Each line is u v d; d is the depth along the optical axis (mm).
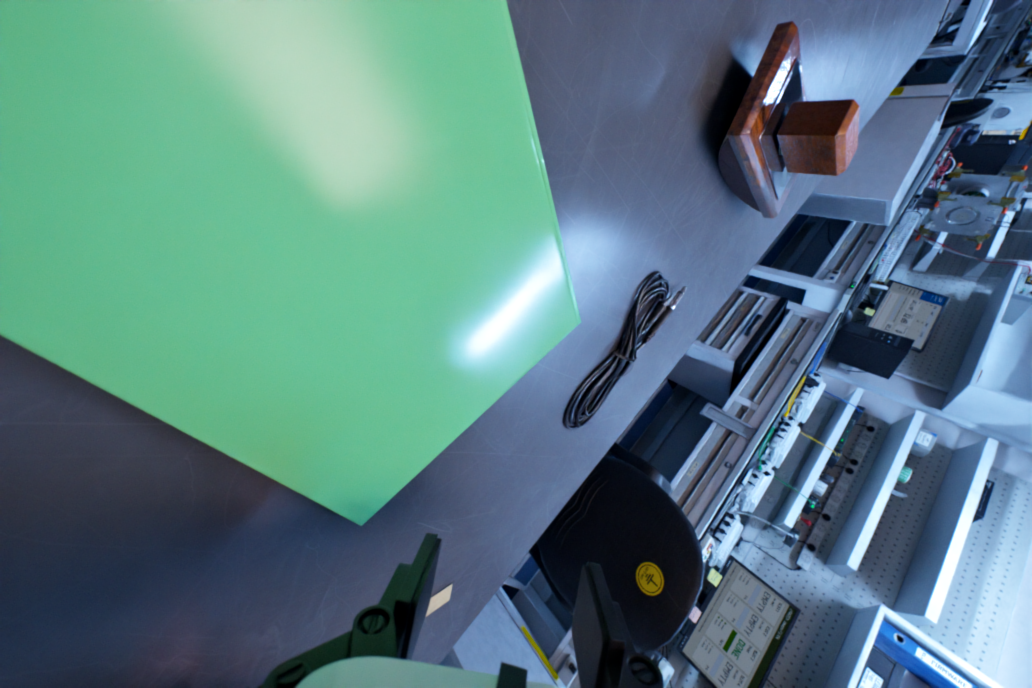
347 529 180
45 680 118
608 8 167
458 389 181
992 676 1499
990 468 1924
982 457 1791
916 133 1385
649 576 963
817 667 1667
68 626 117
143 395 99
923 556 1736
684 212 293
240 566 149
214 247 98
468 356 177
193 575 138
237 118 91
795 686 1651
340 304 126
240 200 97
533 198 167
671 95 223
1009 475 1884
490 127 139
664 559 974
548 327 212
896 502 1958
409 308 145
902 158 1410
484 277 165
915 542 1832
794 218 3130
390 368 150
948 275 2713
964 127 2700
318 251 115
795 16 293
